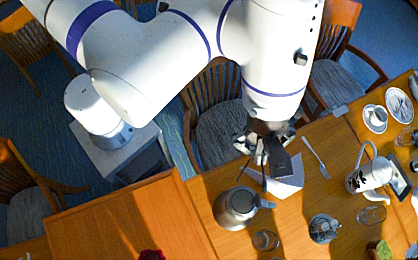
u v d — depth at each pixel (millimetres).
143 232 718
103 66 272
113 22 284
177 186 785
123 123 908
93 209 744
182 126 1816
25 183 1131
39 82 2005
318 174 908
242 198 648
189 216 746
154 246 701
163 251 695
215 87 1245
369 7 2506
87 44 282
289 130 452
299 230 821
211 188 892
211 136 1256
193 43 304
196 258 687
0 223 1459
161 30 292
